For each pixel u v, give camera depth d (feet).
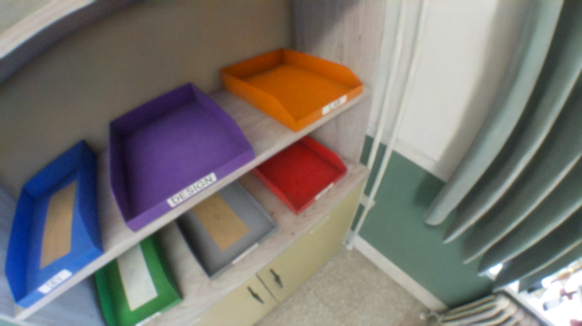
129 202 1.068
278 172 2.629
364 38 1.658
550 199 0.805
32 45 0.386
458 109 1.628
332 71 1.935
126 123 1.542
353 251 4.502
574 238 0.534
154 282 1.652
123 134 1.565
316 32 2.026
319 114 1.517
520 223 1.147
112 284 1.570
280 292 3.025
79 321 0.949
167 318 1.421
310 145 2.857
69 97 1.087
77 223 0.940
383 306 3.514
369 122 2.647
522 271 0.972
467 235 2.069
